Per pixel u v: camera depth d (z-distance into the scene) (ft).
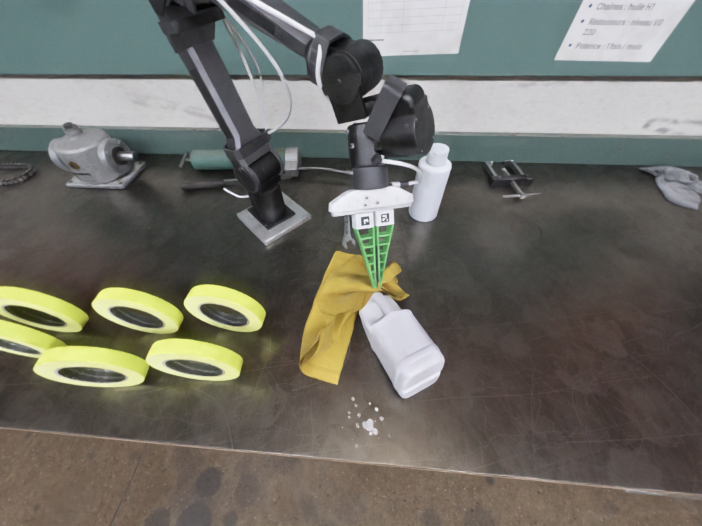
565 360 1.449
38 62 2.250
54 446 3.678
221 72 1.461
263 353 1.509
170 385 1.415
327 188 2.418
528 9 1.773
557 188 2.347
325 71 1.021
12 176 2.645
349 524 3.141
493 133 2.439
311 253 1.952
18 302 1.326
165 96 2.454
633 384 1.369
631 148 2.411
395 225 2.110
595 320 1.586
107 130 2.674
